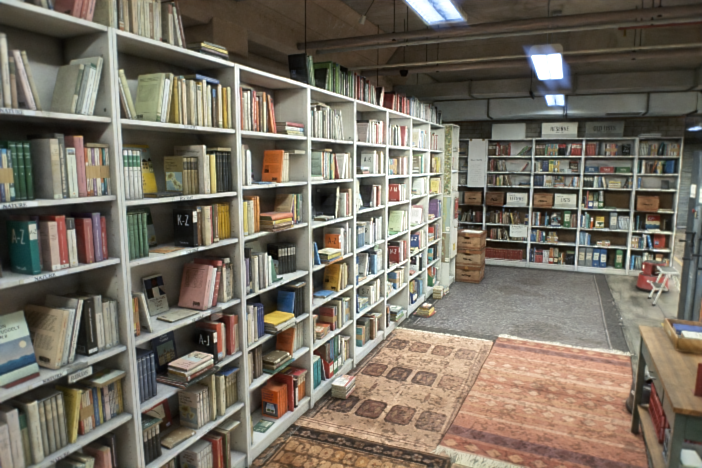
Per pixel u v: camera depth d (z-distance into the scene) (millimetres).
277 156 3156
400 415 3574
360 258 4720
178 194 2331
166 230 2583
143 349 2274
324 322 4053
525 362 4528
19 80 1616
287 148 3448
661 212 7745
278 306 3424
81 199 1826
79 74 1807
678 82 5316
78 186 1832
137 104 2221
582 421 3472
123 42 2051
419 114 5898
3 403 1758
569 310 6139
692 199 5478
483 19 4986
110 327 2020
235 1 3479
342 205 4054
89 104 1855
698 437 2147
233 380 2843
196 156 2454
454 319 5794
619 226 8061
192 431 2529
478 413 3599
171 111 2275
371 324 4822
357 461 3013
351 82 4077
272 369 3160
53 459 1771
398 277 5519
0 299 1817
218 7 3318
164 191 2553
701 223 5010
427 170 6320
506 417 3539
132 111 2042
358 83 4147
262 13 3788
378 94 4698
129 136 2325
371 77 5911
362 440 3241
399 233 5407
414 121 5993
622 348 4855
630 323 5634
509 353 4746
